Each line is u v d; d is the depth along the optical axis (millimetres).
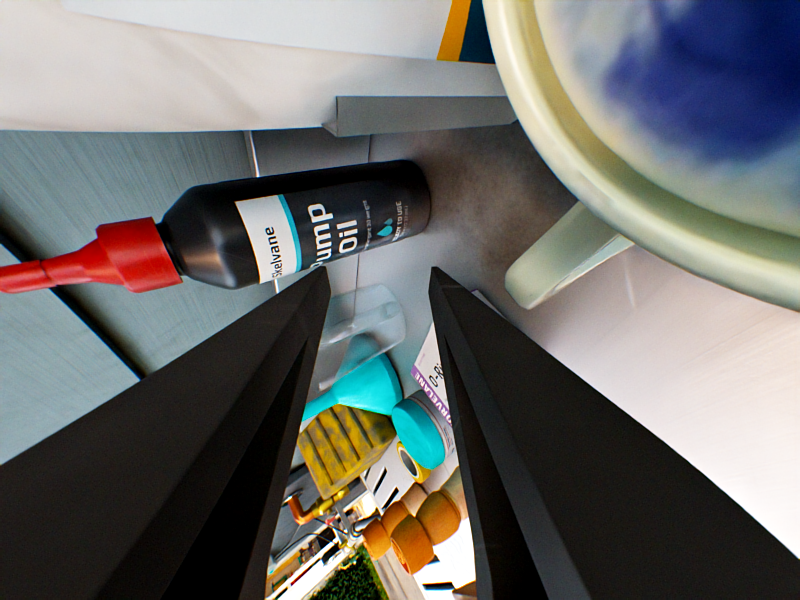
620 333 130
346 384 327
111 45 50
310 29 62
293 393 63
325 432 414
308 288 68
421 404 263
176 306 244
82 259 121
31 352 203
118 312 223
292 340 60
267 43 60
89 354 223
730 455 117
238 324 55
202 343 50
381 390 322
